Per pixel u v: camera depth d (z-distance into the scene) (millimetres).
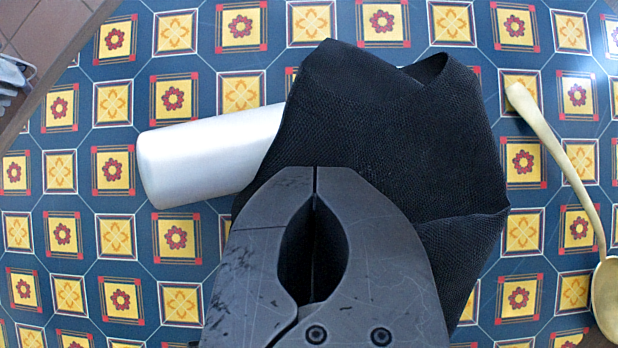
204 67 264
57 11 1049
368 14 257
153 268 269
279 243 109
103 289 272
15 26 1060
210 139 201
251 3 261
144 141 198
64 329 276
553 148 234
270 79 261
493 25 252
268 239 111
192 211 267
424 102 227
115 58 268
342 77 226
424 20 254
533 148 252
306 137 204
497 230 225
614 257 232
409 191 234
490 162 226
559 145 234
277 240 110
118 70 268
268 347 84
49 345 277
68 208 272
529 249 254
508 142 253
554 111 250
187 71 265
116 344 273
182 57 265
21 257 277
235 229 114
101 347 274
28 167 274
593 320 251
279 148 198
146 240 269
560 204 251
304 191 136
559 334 253
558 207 252
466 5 252
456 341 258
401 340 83
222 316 89
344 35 258
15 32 1062
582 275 251
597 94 248
